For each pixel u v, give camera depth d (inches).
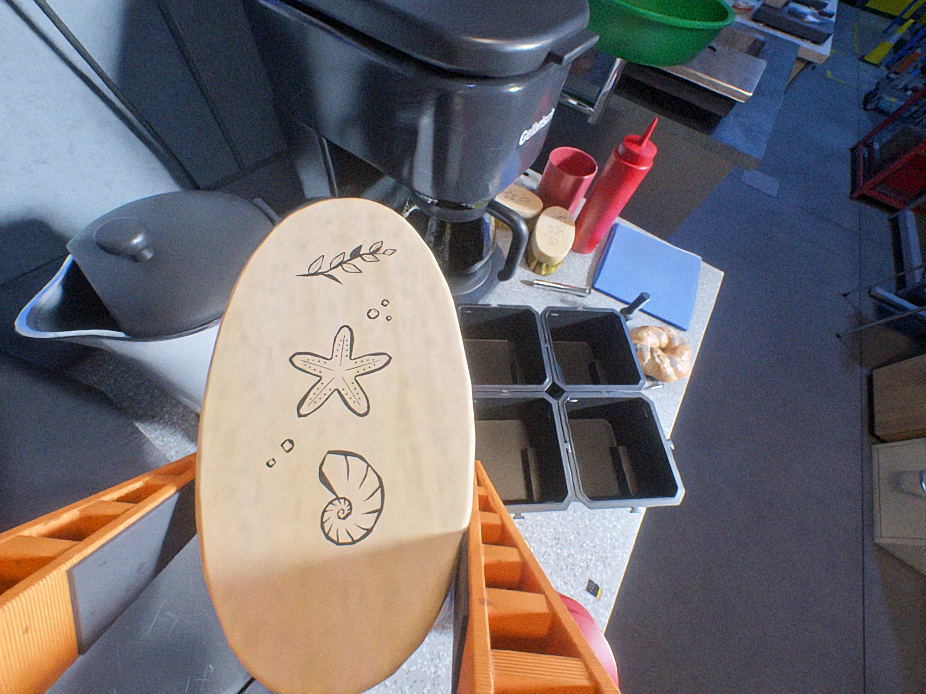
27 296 11.92
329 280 3.53
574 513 13.81
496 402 13.32
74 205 11.57
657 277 21.16
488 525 2.71
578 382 16.88
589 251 21.69
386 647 2.24
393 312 3.41
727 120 35.42
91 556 2.00
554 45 8.00
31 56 9.16
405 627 2.29
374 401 2.98
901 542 46.90
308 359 3.11
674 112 34.74
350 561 2.44
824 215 94.71
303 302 3.38
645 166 16.56
